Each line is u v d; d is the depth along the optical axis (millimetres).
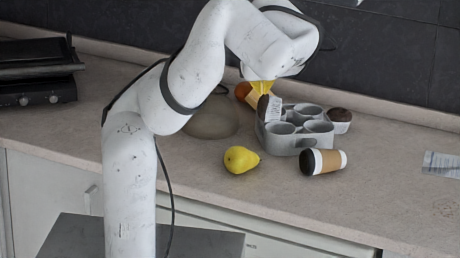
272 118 2186
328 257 1946
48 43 2461
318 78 2457
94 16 2679
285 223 1943
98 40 2691
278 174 2086
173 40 2599
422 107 2354
